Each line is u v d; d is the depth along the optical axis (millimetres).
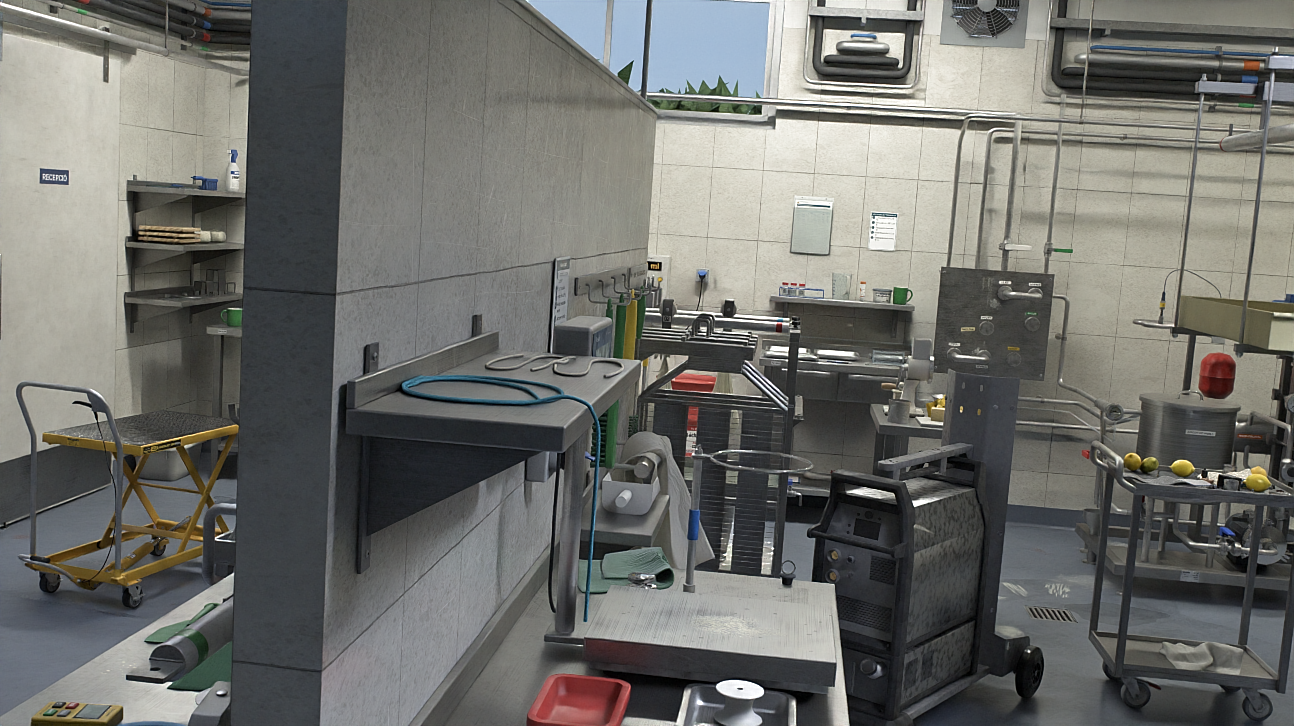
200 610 2320
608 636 2046
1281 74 6923
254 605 1359
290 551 1348
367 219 1390
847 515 4030
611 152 3132
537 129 2240
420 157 1565
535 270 2320
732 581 2632
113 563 5105
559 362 1835
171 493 6782
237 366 7813
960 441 4522
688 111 7401
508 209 2064
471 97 1782
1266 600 6095
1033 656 4536
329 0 1281
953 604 4199
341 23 1282
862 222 7273
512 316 2157
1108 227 7114
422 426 1337
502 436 1328
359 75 1330
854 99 7206
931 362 5323
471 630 2038
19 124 5785
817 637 2110
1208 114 6989
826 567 4069
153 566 5006
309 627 1354
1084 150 7086
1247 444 6455
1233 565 6114
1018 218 7167
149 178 7087
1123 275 7132
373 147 1391
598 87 2859
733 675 2016
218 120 7663
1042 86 7019
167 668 1330
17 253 5846
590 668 2053
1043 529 7288
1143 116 7030
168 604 4988
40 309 6060
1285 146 6902
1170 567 5996
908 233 7248
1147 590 6134
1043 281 7008
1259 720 4499
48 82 5981
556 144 2424
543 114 2281
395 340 1523
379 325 1459
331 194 1302
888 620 3942
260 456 1341
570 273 2688
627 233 3549
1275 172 6979
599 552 2907
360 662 1487
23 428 5999
